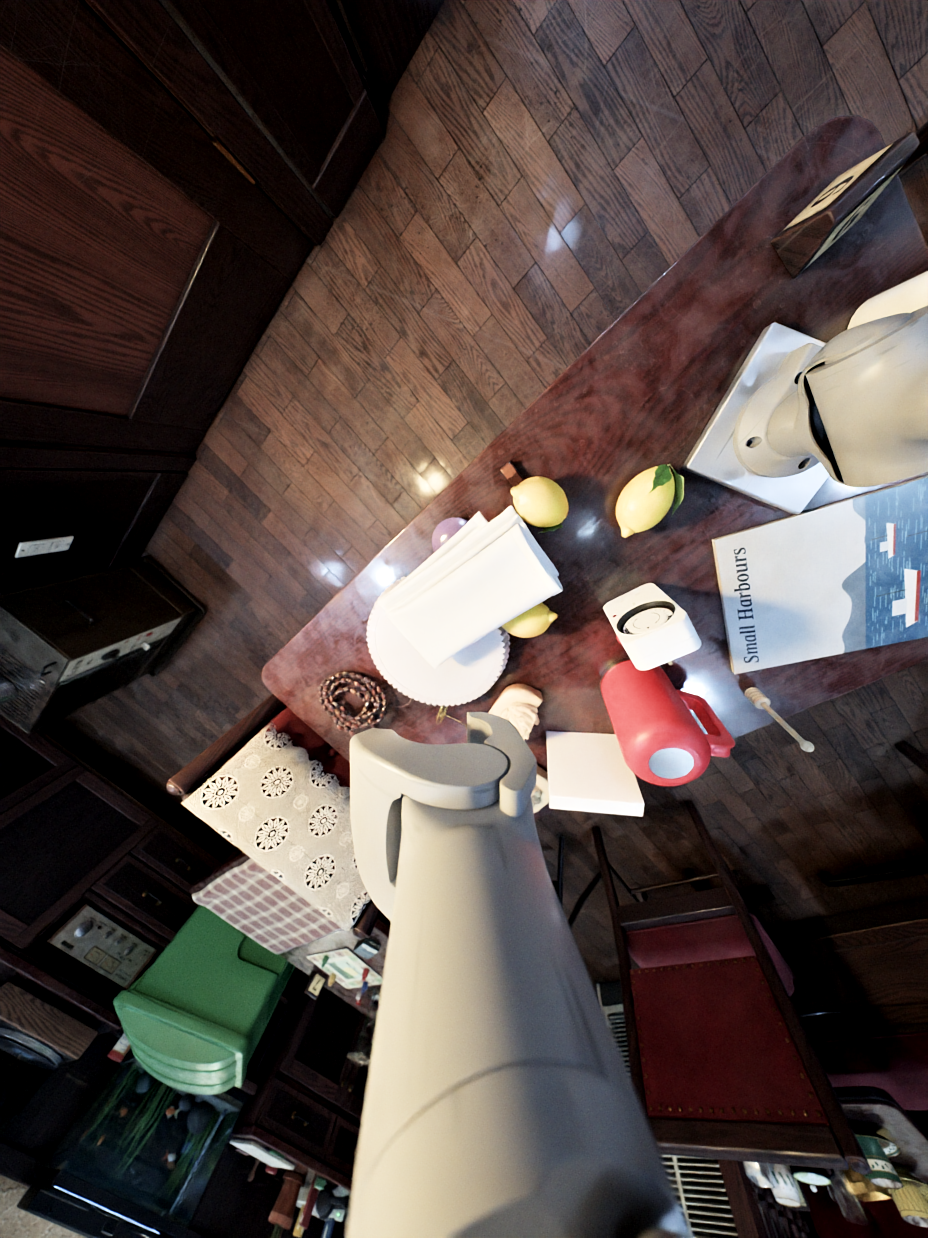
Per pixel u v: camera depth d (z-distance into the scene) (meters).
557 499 0.375
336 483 1.116
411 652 0.523
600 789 0.454
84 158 0.528
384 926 1.109
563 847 1.541
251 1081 1.642
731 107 0.683
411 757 0.167
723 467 0.370
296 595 1.313
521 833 0.134
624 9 0.658
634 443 0.389
